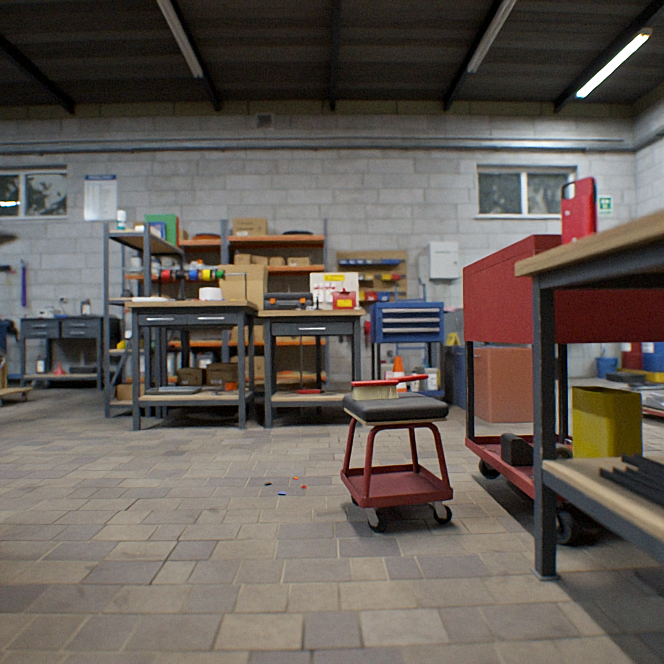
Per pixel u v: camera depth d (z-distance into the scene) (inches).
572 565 46.36
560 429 77.14
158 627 37.33
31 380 229.76
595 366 236.57
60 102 218.40
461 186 236.00
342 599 41.38
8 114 230.92
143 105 232.62
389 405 55.47
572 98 222.02
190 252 232.42
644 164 230.72
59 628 36.94
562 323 51.08
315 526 57.67
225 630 36.99
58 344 230.29
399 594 42.02
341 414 139.14
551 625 36.73
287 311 117.99
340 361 233.54
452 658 33.30
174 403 117.52
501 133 236.82
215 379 150.45
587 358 236.51
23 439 107.58
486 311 66.53
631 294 51.31
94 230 231.38
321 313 118.18
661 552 27.86
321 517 60.47
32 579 44.62
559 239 51.18
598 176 237.81
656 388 178.99
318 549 51.32
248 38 183.06
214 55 193.99
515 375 121.14
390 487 61.28
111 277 231.34
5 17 164.42
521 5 164.58
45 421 130.85
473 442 76.29
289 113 234.34
